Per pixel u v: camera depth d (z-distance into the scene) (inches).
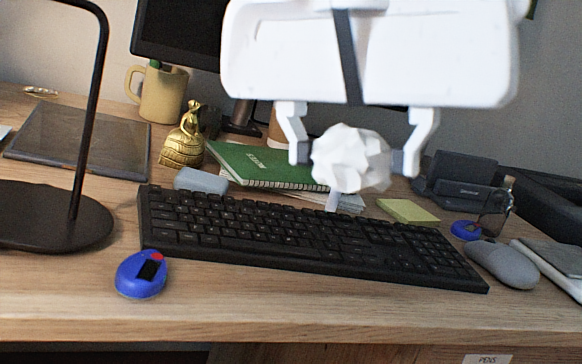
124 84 40.61
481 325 25.74
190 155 32.74
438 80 13.78
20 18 38.87
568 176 62.50
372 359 30.20
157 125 39.58
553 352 29.42
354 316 23.36
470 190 41.88
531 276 30.11
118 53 41.82
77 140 31.81
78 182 22.59
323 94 15.27
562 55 55.68
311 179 34.74
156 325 19.74
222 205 27.63
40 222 22.24
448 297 27.40
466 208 40.41
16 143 29.13
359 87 14.67
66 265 21.08
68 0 20.20
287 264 25.22
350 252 27.22
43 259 21.04
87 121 21.80
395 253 28.46
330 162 15.26
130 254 22.98
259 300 22.46
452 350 26.74
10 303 18.32
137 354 52.34
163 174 31.68
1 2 38.14
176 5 32.96
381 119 51.65
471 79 13.42
